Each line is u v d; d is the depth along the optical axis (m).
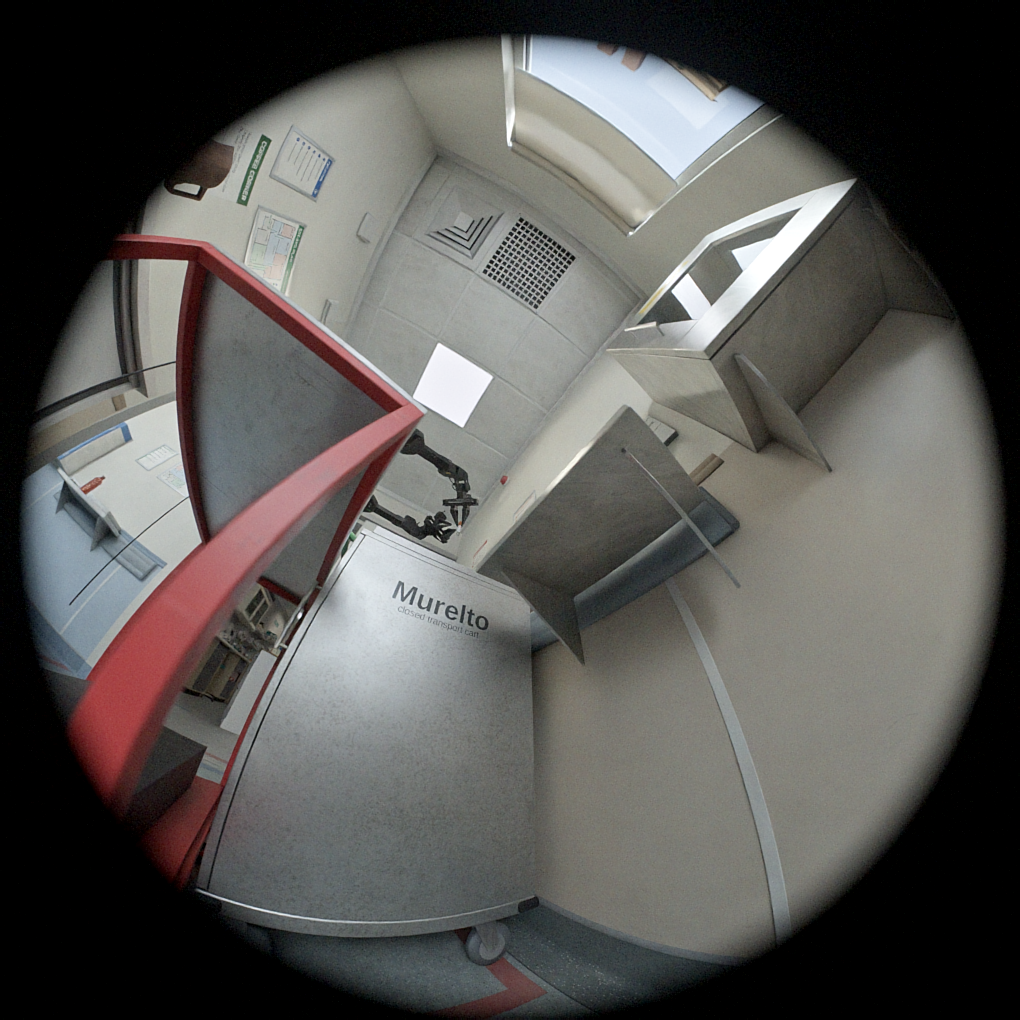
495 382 1.853
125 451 0.688
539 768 0.479
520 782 0.384
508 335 1.598
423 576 0.627
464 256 1.184
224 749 0.703
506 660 0.598
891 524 0.137
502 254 1.271
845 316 0.160
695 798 0.211
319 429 0.293
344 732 0.295
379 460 0.309
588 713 0.474
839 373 0.227
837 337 0.192
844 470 0.217
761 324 0.231
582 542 0.511
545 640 0.714
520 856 0.262
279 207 0.350
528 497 1.489
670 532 0.509
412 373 1.778
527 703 0.539
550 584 0.614
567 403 1.740
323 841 0.156
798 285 0.166
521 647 0.655
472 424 2.103
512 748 0.436
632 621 0.513
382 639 0.454
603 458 0.381
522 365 1.756
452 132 0.439
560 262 1.300
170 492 0.947
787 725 0.175
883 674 0.098
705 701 0.295
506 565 0.565
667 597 0.464
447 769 0.343
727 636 0.320
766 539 0.323
